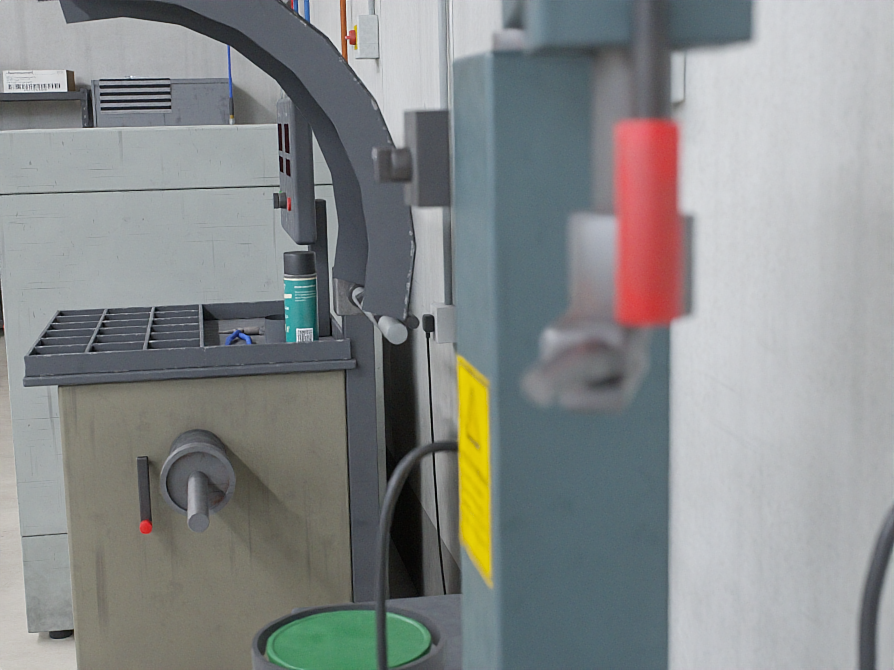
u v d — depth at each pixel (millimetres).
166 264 3497
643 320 536
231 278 3534
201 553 2685
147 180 3454
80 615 2659
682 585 1683
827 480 1272
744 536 1478
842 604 1254
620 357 558
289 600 2734
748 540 1467
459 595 2127
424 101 3372
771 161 1359
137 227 3468
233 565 2701
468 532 1096
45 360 2555
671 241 533
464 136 1032
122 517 2644
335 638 1640
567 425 995
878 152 1145
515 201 961
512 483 994
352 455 2711
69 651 3534
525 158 958
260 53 2509
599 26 539
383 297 2154
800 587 1343
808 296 1292
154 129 3439
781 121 1331
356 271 2607
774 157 1351
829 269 1246
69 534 2631
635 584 1025
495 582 1007
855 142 1184
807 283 1292
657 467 1014
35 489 3525
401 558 4218
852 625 1236
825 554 1284
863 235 1179
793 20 1293
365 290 2146
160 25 9106
